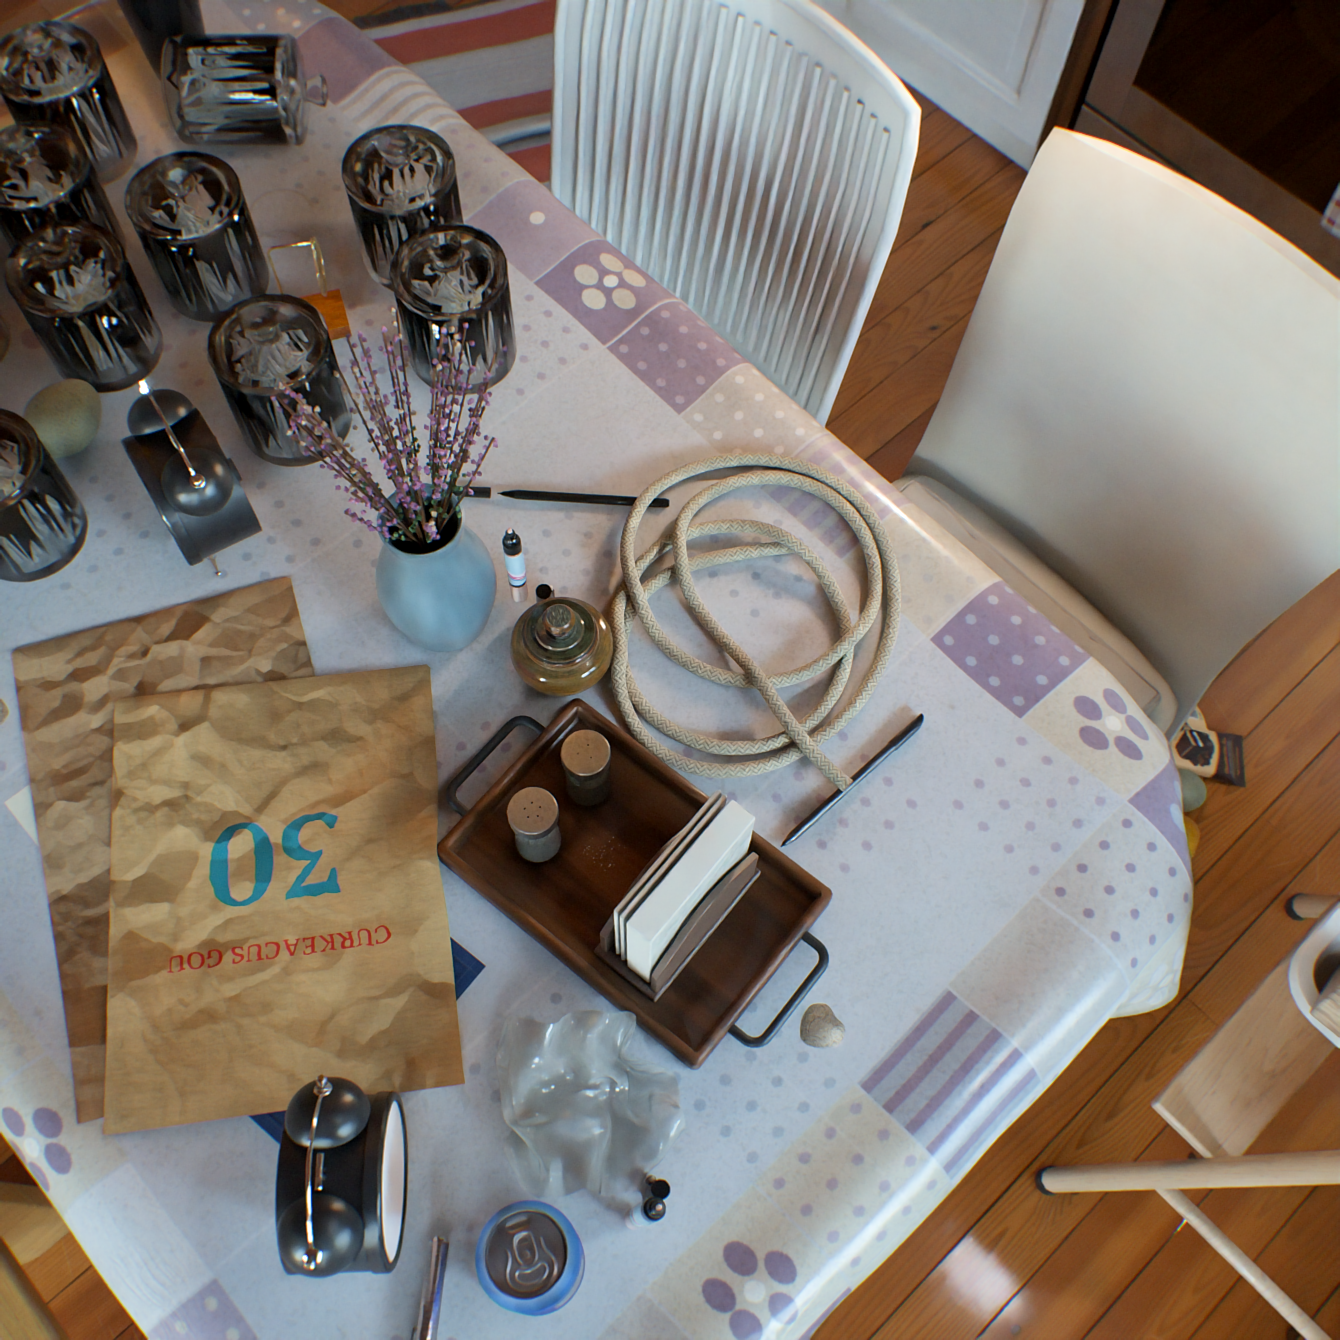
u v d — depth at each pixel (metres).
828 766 1.115
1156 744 1.157
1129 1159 1.732
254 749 1.133
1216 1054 1.473
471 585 1.098
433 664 1.171
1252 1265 1.480
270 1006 1.044
